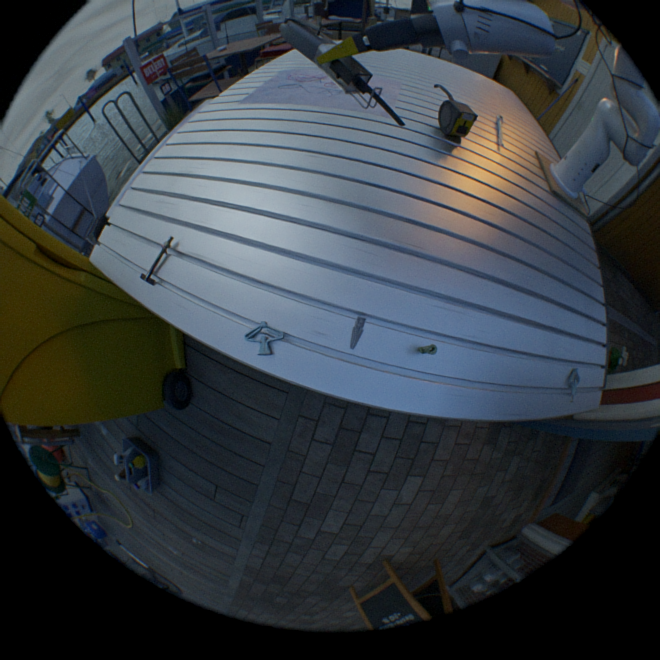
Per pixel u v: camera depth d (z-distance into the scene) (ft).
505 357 0.716
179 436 2.483
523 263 0.909
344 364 0.733
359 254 0.894
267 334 0.781
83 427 1.924
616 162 1.803
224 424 2.676
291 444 2.619
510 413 0.615
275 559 1.395
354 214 0.969
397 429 2.708
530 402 0.620
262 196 1.014
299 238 0.922
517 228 0.967
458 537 1.479
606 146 0.525
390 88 1.544
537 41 0.187
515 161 1.222
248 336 0.766
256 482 2.285
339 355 0.782
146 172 1.185
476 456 2.368
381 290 0.837
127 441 2.029
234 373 3.020
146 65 2.211
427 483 2.255
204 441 2.512
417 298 0.824
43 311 0.667
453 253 0.900
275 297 0.825
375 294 0.831
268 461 2.474
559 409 0.569
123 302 1.932
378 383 0.706
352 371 0.724
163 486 1.906
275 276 0.857
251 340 0.733
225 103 1.482
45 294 0.724
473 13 0.241
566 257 0.905
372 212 1.022
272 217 1.011
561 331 0.750
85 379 1.019
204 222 0.962
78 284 1.211
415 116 1.339
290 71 1.746
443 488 2.171
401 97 1.471
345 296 0.828
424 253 0.901
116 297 1.785
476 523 1.591
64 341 0.890
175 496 1.855
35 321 0.537
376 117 1.304
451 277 0.857
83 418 0.755
